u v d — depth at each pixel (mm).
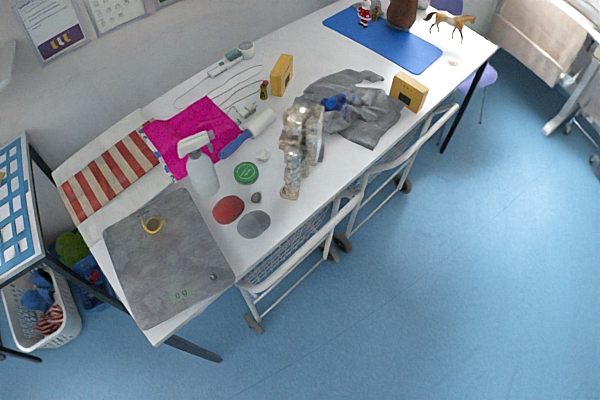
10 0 778
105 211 962
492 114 2350
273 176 1048
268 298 1726
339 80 1243
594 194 2010
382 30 1417
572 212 1939
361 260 1821
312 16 1468
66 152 1430
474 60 1348
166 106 1195
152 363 1545
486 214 1944
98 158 1048
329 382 1518
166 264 880
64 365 1494
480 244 1850
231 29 1465
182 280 860
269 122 1109
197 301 834
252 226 910
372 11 1419
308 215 986
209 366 1552
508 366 1495
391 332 1631
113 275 893
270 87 1231
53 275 1488
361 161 1074
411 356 1566
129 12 1125
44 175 1432
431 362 1545
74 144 1429
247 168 1036
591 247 1804
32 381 1420
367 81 1250
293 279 1775
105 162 1044
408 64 1302
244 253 932
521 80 2578
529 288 1703
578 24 1641
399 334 1625
